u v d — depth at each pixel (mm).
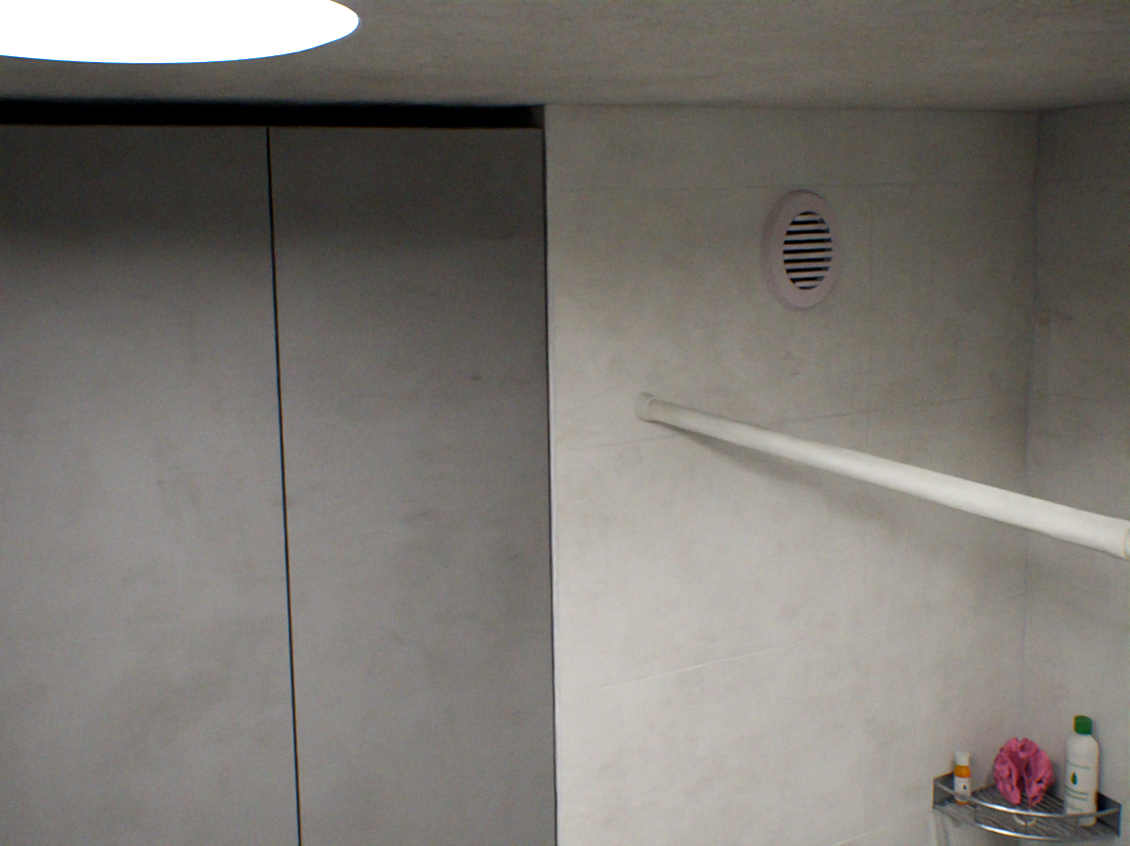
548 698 1695
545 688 1691
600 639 1725
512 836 1691
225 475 1459
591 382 1676
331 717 1551
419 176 1533
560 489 1671
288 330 1477
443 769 1631
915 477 1170
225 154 1422
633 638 1750
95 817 1430
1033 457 2072
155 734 1452
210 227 1423
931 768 2050
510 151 1587
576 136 1628
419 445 1569
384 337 1533
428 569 1592
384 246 1522
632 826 1782
